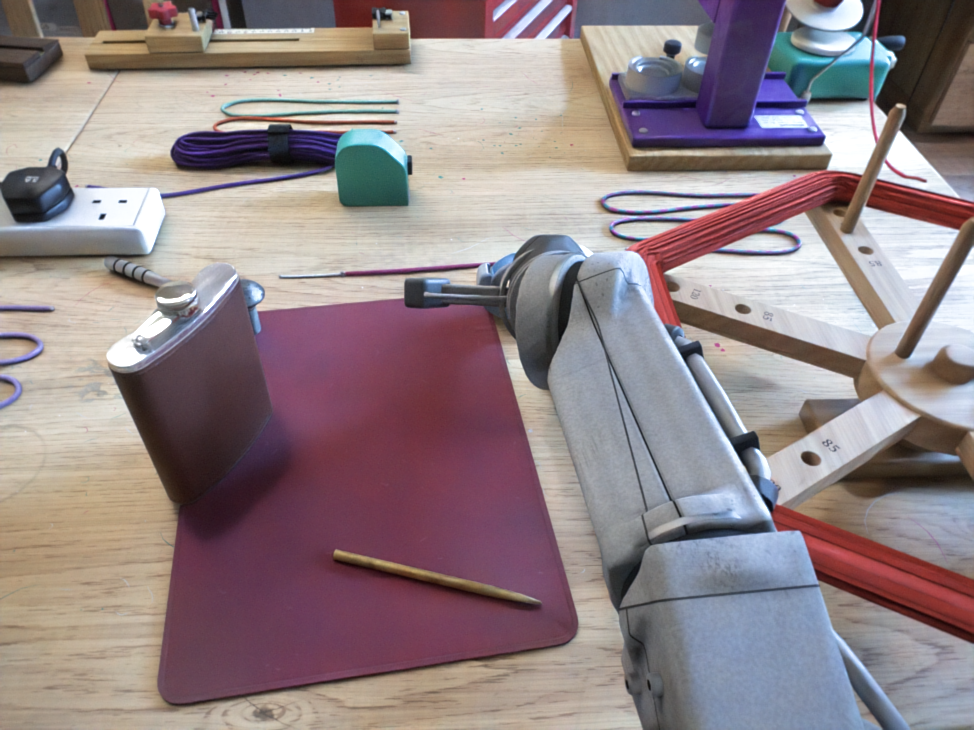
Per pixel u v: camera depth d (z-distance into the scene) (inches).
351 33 37.81
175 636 16.39
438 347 22.95
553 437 20.67
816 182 23.56
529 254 17.71
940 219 22.86
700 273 25.95
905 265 26.49
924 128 95.35
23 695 15.56
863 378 19.14
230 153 29.79
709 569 7.90
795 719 7.31
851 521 18.94
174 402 16.62
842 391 22.12
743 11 27.50
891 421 17.63
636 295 12.13
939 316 24.59
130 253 25.89
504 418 20.98
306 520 18.52
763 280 25.75
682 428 9.79
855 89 34.80
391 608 16.94
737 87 29.52
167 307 15.82
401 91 35.26
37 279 25.02
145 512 18.72
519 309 12.64
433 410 21.14
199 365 16.86
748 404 21.68
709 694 7.38
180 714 15.35
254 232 27.14
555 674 16.07
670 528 8.45
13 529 18.31
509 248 26.76
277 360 22.42
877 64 34.06
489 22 51.98
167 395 16.35
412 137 32.23
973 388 18.33
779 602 7.83
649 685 7.91
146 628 16.61
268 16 79.29
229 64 36.32
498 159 31.08
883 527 18.84
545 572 17.64
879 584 13.90
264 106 33.93
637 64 32.49
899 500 19.42
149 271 24.72
